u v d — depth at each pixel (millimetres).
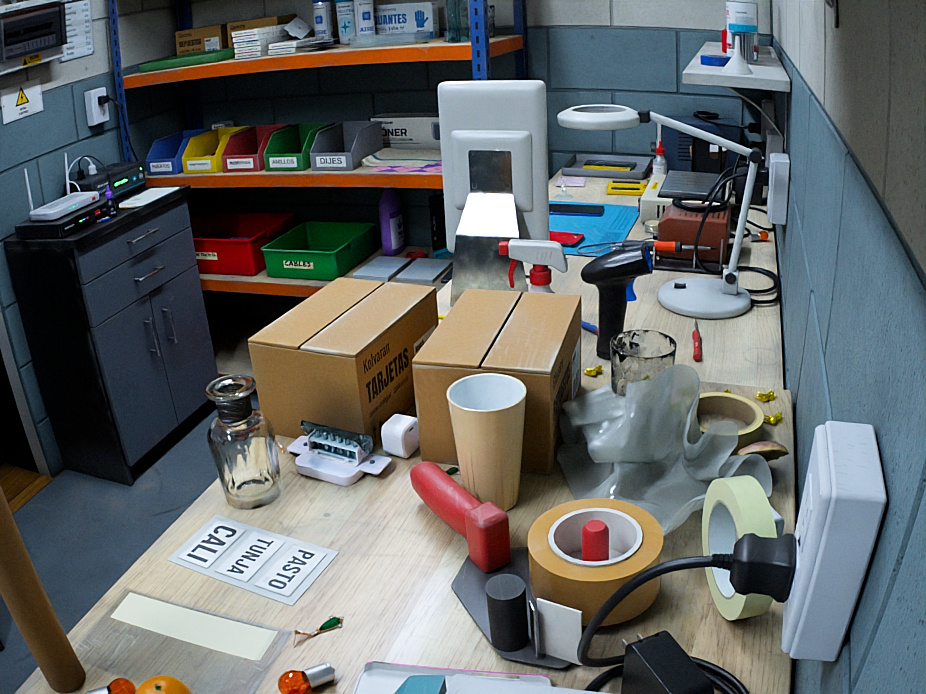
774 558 419
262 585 684
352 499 803
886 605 330
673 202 1634
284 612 655
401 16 2319
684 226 1559
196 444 2541
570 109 1312
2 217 2042
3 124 1972
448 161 1352
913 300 345
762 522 566
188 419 2657
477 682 408
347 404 857
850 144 576
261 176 2371
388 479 832
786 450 772
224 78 2725
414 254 2693
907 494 319
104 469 2336
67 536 2090
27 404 2250
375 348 864
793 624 403
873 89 460
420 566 706
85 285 2037
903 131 368
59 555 2009
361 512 782
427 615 649
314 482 832
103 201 2140
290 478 840
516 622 588
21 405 2265
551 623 574
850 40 554
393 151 2489
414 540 740
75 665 558
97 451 2309
